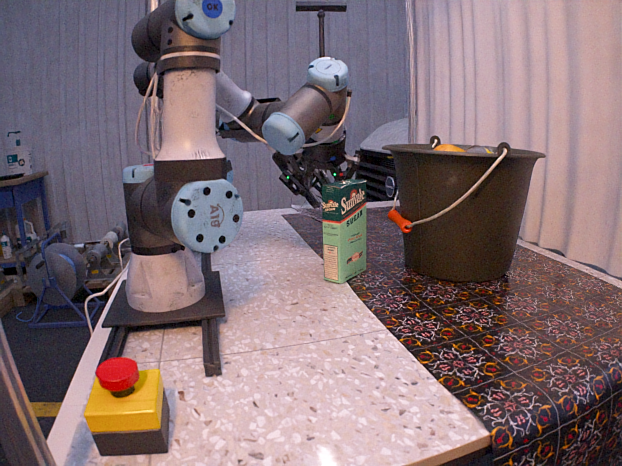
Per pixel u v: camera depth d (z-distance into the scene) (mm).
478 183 578
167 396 393
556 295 607
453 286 675
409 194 702
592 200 720
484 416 342
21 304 2306
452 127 1204
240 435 341
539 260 784
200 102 428
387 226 1097
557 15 719
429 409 370
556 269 726
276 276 748
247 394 404
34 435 216
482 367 432
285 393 407
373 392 405
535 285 656
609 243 691
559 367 404
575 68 697
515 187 625
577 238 762
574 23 669
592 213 725
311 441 335
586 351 423
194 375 436
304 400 395
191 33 397
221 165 444
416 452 313
